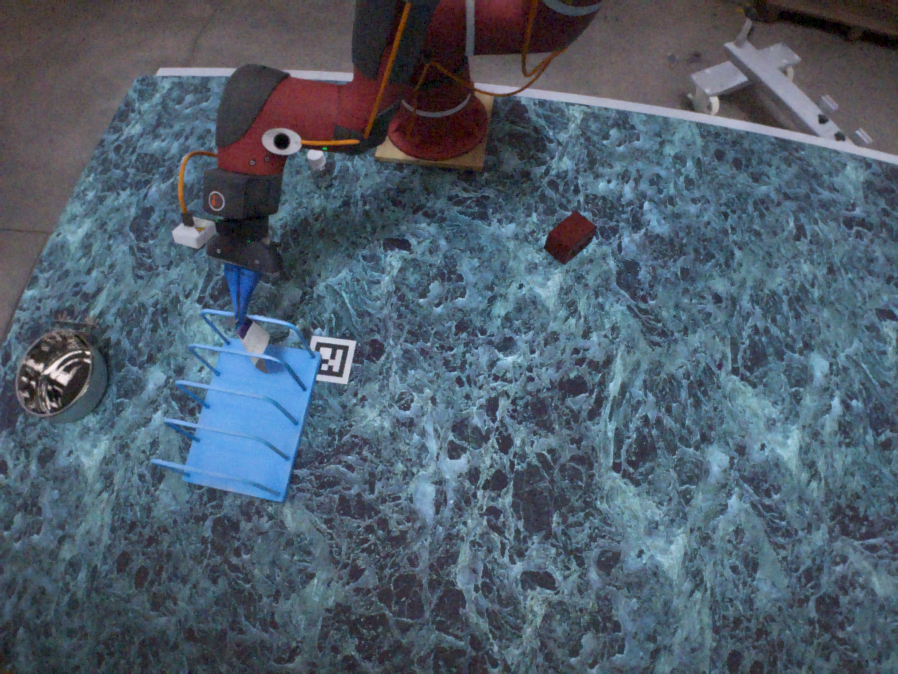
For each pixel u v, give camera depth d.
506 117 1.133
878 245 1.007
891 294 0.963
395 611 0.773
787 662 0.724
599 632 0.756
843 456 0.845
